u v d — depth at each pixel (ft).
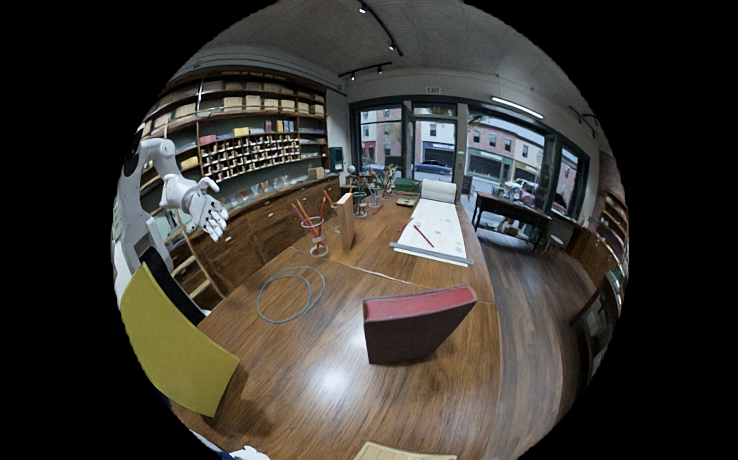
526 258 5.360
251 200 4.425
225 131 2.756
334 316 0.877
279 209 5.296
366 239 1.672
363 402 0.439
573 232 4.336
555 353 1.274
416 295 0.399
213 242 2.984
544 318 2.479
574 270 3.502
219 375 0.317
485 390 0.369
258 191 5.176
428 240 1.572
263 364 0.534
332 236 1.754
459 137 6.857
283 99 4.147
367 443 0.234
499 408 1.070
